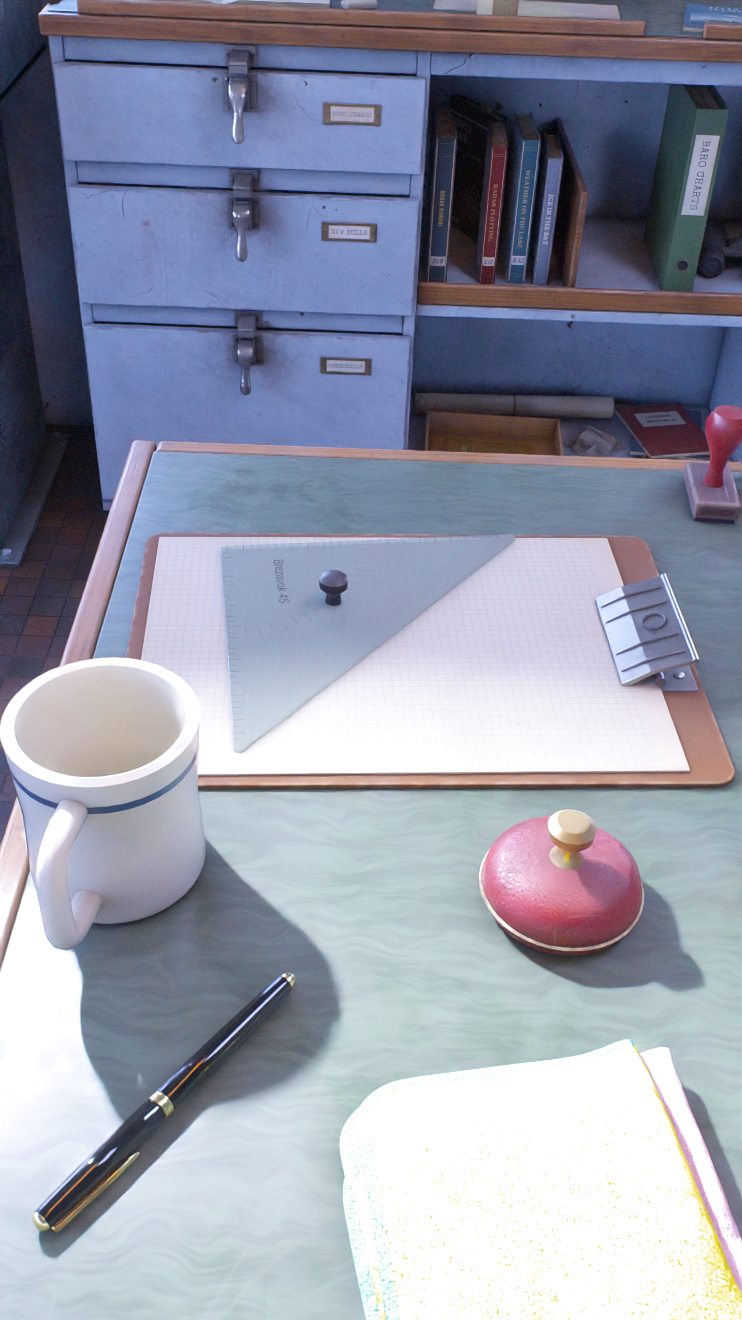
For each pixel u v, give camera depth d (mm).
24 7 2024
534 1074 484
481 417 2445
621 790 628
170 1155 468
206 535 790
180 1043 505
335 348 2035
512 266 2084
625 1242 424
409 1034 512
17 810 604
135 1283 431
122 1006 518
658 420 2511
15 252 2301
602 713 666
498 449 2415
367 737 645
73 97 1802
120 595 743
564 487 858
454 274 2124
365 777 624
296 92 1793
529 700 673
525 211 2026
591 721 661
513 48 1743
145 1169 463
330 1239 445
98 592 745
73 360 2581
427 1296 408
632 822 611
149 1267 436
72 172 1885
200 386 2080
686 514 836
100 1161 455
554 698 675
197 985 528
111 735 575
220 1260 438
